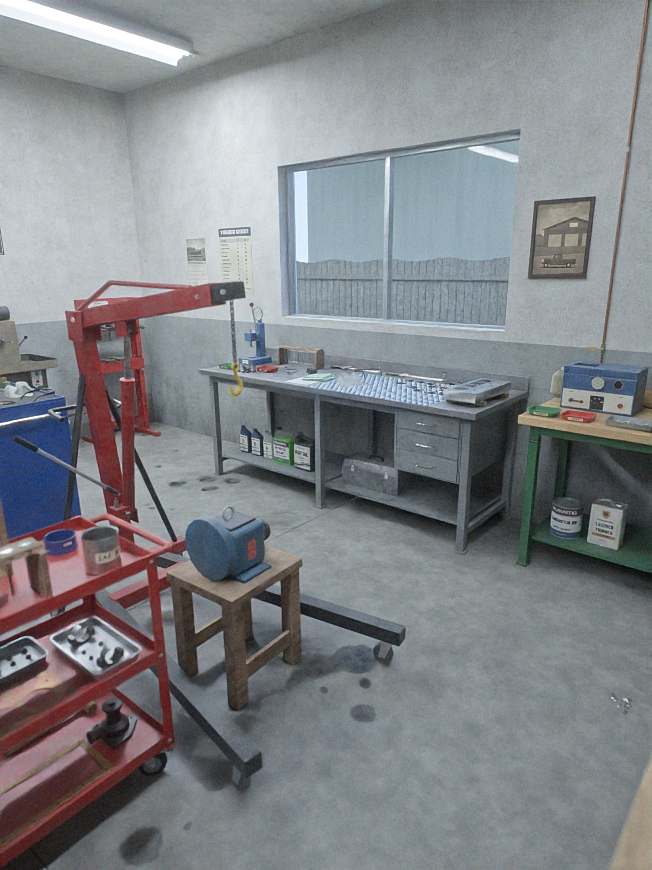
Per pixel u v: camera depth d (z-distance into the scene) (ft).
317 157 14.631
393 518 13.433
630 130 10.175
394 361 14.531
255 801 6.407
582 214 11.063
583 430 9.818
